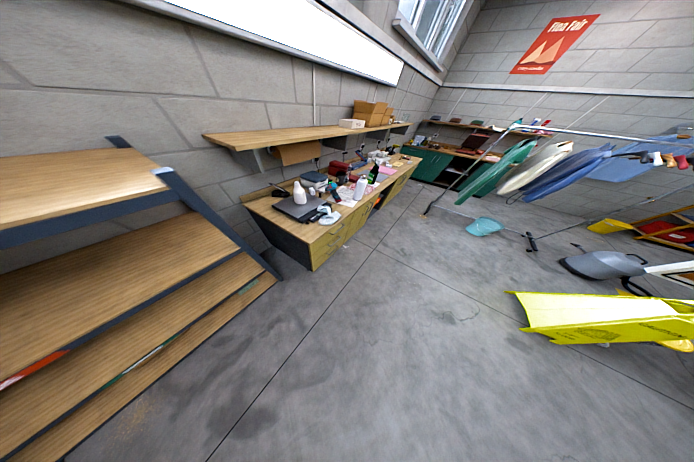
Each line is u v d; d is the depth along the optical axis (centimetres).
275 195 109.2
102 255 56.6
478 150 286.1
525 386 96.2
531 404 90.3
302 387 88.4
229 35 54.1
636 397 96.3
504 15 192.2
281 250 151.6
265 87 71.8
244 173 90.6
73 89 40.0
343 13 75.0
